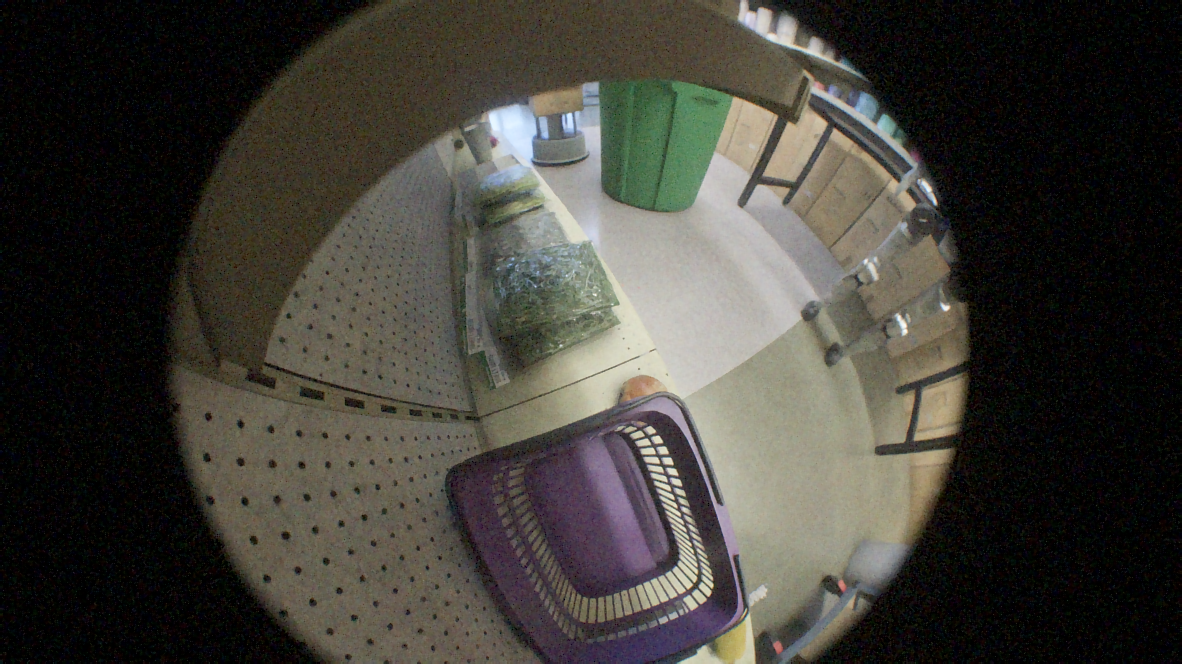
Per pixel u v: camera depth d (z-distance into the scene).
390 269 0.267
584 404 0.413
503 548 0.197
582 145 0.989
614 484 0.349
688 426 0.201
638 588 0.253
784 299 0.614
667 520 0.293
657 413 0.217
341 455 0.107
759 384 0.519
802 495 0.348
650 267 0.703
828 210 0.579
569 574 0.270
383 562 0.082
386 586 0.066
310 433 0.085
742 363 0.550
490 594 0.155
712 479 0.172
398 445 0.183
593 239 0.772
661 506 0.308
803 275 0.650
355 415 0.141
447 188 0.731
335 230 0.147
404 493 0.156
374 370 0.190
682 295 0.652
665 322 0.623
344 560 0.053
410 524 0.138
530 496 0.330
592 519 0.326
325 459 0.090
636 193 0.763
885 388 0.351
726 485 0.430
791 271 0.662
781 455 0.424
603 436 0.384
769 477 0.408
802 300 0.604
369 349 0.190
